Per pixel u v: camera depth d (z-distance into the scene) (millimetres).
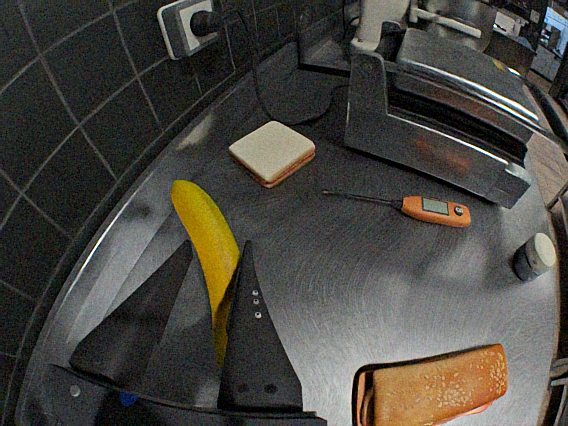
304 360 249
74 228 235
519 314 230
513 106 213
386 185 377
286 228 348
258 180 388
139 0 190
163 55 272
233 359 90
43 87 141
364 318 270
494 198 317
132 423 53
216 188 399
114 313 104
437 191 363
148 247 346
